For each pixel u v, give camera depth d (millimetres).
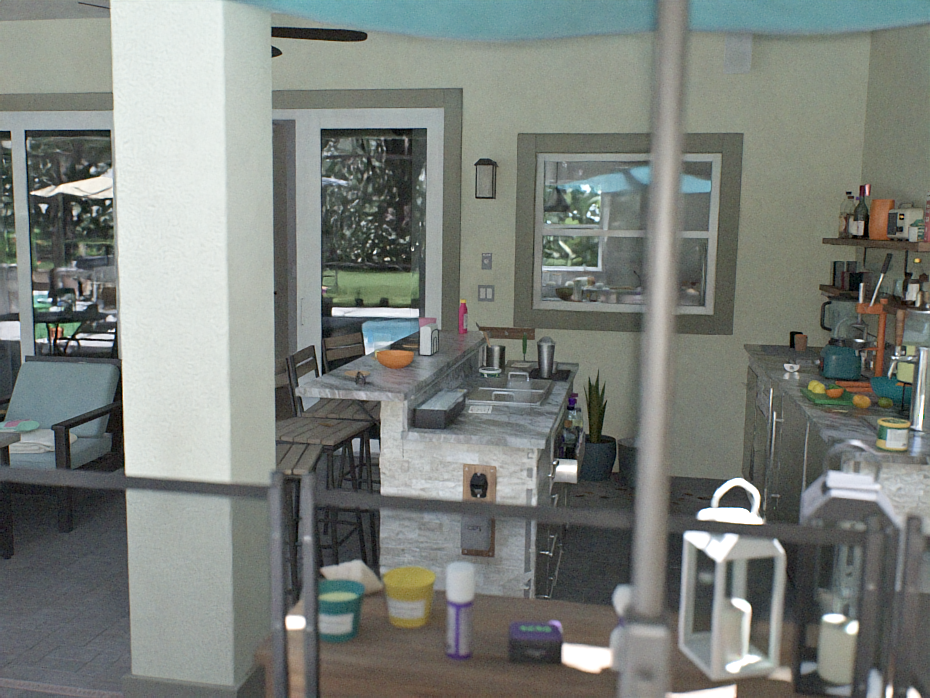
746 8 1898
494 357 4528
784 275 5772
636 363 6018
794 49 5599
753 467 5103
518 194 6012
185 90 2628
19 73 6620
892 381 4064
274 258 9262
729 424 5950
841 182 5640
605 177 11262
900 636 1406
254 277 2865
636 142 5827
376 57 6103
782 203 5721
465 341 4588
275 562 1594
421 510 1530
